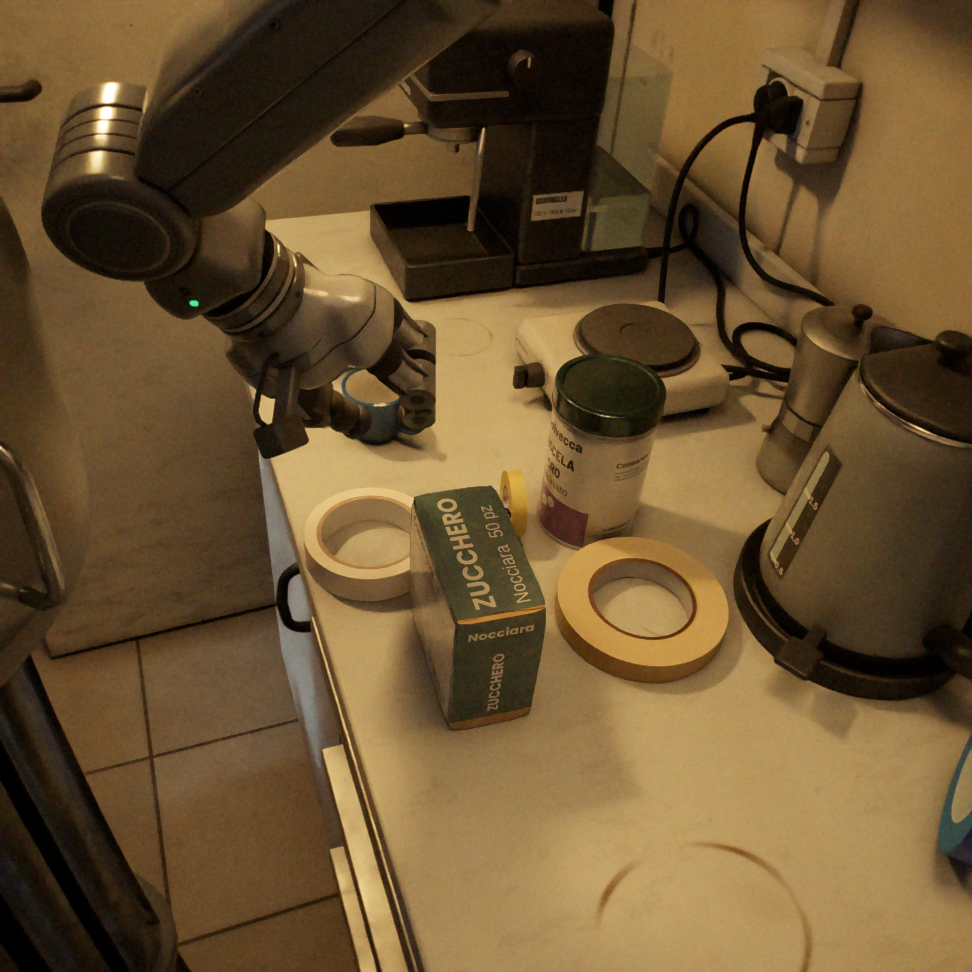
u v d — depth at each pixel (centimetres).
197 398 150.0
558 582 72.3
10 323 37.8
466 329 101.9
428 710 65.1
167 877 145.8
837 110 93.0
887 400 58.8
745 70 108.7
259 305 50.5
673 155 126.0
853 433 61.7
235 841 150.9
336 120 39.9
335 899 145.1
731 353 102.1
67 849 59.7
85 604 168.5
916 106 86.6
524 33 89.5
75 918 62.1
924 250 88.7
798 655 65.8
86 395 142.4
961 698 69.2
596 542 75.9
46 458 42.0
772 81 97.7
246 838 151.4
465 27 36.6
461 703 61.9
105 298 133.8
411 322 58.5
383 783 60.7
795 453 82.3
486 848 57.9
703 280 113.9
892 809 61.9
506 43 89.4
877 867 58.8
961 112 82.1
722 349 102.6
